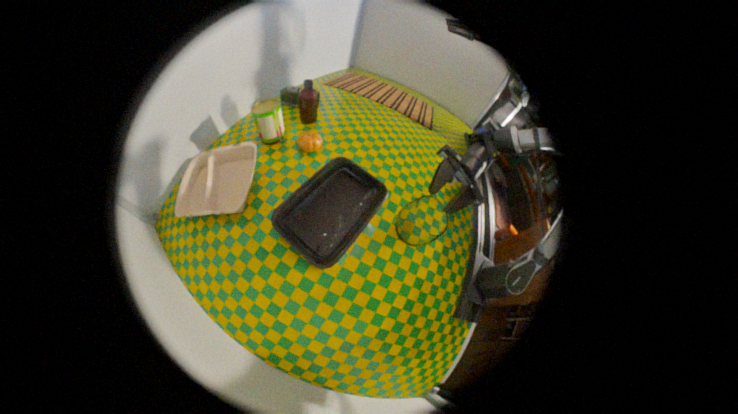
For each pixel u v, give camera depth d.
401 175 0.371
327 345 0.201
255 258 0.251
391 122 0.473
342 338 0.210
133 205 0.126
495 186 1.159
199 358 0.067
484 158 0.202
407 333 0.218
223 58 0.182
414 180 0.371
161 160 0.195
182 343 0.065
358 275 0.263
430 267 0.281
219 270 0.227
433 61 0.475
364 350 0.200
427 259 0.288
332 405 0.099
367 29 0.461
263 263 0.250
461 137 0.557
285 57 0.360
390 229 0.307
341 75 0.640
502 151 0.173
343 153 0.375
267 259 0.254
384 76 0.743
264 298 0.224
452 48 0.319
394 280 0.265
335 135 0.402
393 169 0.375
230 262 0.238
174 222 0.240
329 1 0.188
